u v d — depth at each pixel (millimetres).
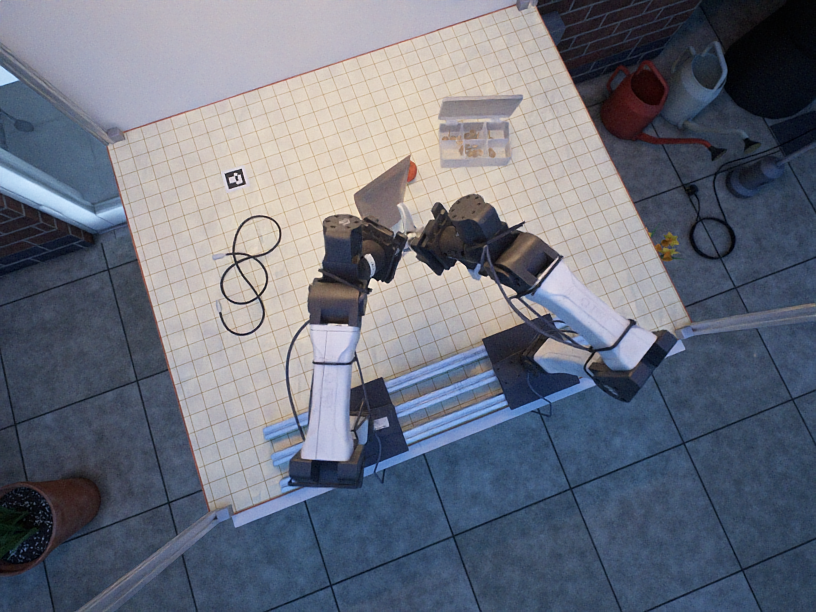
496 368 967
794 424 1833
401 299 1040
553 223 1077
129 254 1939
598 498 1775
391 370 1011
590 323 535
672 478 1791
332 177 1093
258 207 1078
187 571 1715
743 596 1715
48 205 1650
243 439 981
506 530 1751
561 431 1820
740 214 1995
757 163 1878
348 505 1763
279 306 1035
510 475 1788
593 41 1804
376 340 1022
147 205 1076
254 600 1699
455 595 1708
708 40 2154
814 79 1853
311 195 1084
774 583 1725
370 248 625
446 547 1738
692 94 1885
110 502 1757
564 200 1088
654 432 1822
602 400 1844
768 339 1895
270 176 1092
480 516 1759
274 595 1702
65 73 900
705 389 1855
